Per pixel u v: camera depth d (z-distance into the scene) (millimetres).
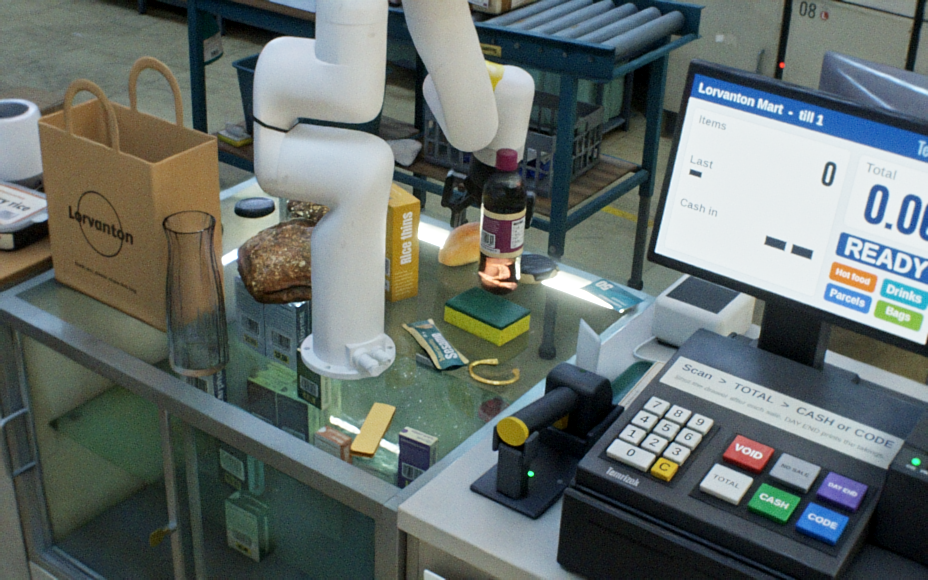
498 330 1744
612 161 3659
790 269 1372
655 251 1460
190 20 3774
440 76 1683
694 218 1427
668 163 1436
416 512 1438
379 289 1652
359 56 1493
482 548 1389
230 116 4935
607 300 1884
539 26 3241
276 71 1519
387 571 1508
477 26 3195
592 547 1320
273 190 1592
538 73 4746
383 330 1701
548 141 3348
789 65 4477
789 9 4418
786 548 1203
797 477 1265
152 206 1664
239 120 4901
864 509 1234
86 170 1724
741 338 1594
